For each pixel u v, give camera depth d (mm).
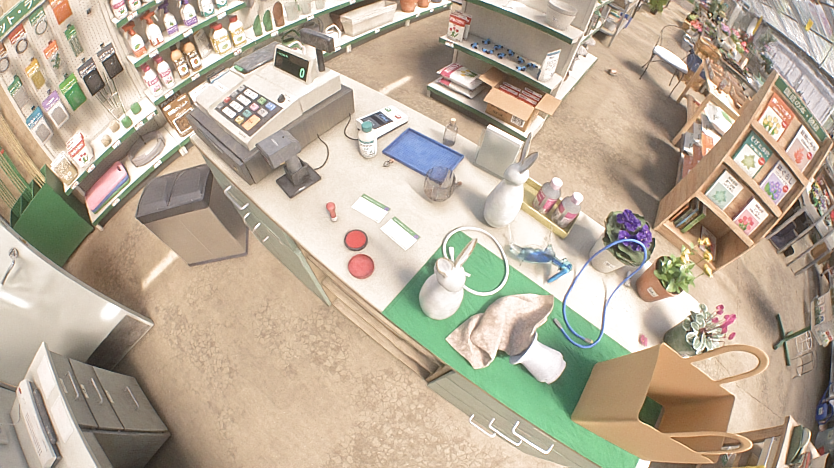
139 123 1555
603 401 537
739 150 1266
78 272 1430
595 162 2252
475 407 938
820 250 2021
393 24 2923
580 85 2833
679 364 478
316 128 922
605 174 2199
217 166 887
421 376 1337
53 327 752
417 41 2934
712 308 1703
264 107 805
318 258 764
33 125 850
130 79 1492
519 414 617
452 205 872
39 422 408
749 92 4613
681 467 1174
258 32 1950
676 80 3496
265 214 838
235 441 1172
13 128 758
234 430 1198
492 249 815
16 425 357
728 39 4505
